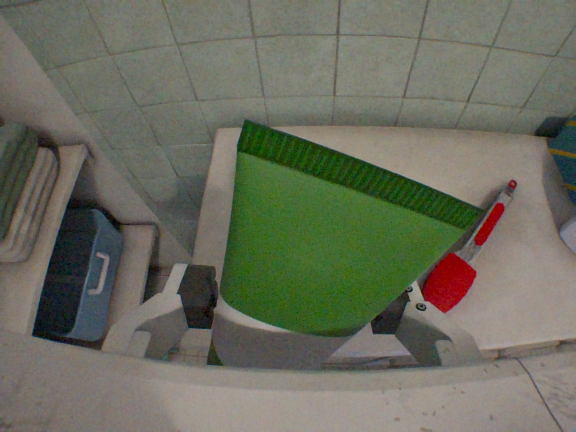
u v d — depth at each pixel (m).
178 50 0.421
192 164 0.667
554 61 0.379
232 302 0.093
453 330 0.091
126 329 0.087
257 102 0.511
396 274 0.085
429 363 0.088
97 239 0.758
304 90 0.486
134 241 0.916
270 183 0.072
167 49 0.418
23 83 0.453
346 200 0.075
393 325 0.110
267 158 0.070
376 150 0.491
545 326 0.351
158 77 0.463
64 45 0.392
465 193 0.448
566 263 0.386
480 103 0.478
